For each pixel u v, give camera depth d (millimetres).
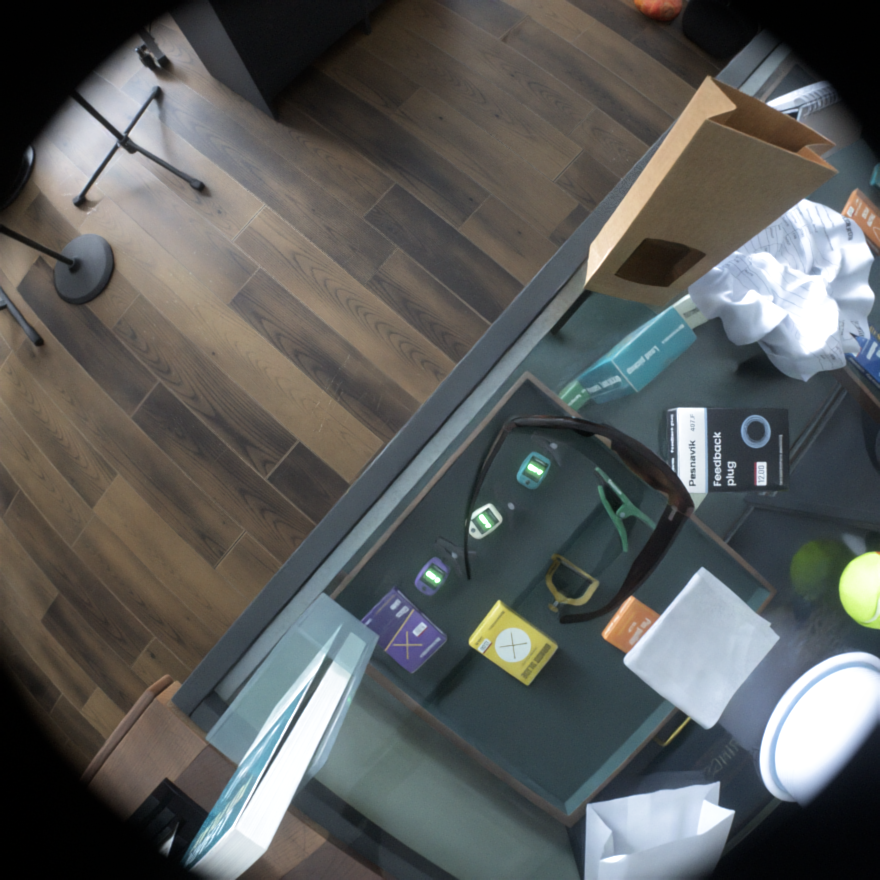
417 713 608
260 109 1356
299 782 195
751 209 217
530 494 610
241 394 1331
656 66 1355
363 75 1364
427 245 1340
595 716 598
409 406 1324
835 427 803
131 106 1373
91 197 1361
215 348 1337
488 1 1370
